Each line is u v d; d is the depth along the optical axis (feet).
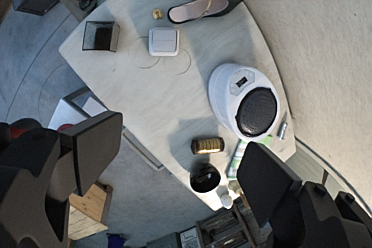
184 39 1.323
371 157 0.550
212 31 1.301
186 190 6.176
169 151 1.839
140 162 5.319
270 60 1.459
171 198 6.311
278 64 1.826
